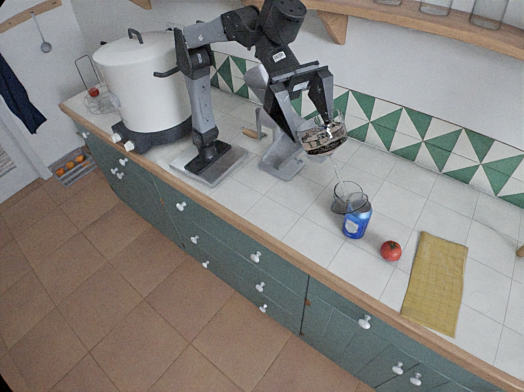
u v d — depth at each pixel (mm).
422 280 709
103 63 862
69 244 1848
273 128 880
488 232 803
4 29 1556
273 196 927
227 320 1501
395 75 883
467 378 663
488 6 614
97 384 1265
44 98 2042
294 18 446
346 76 992
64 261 1755
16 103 1837
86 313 1520
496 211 857
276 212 881
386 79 910
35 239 1876
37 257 1773
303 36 995
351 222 752
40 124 2066
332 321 961
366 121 1047
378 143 1072
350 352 1048
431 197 906
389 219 851
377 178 973
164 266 1731
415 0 709
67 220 1994
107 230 1928
